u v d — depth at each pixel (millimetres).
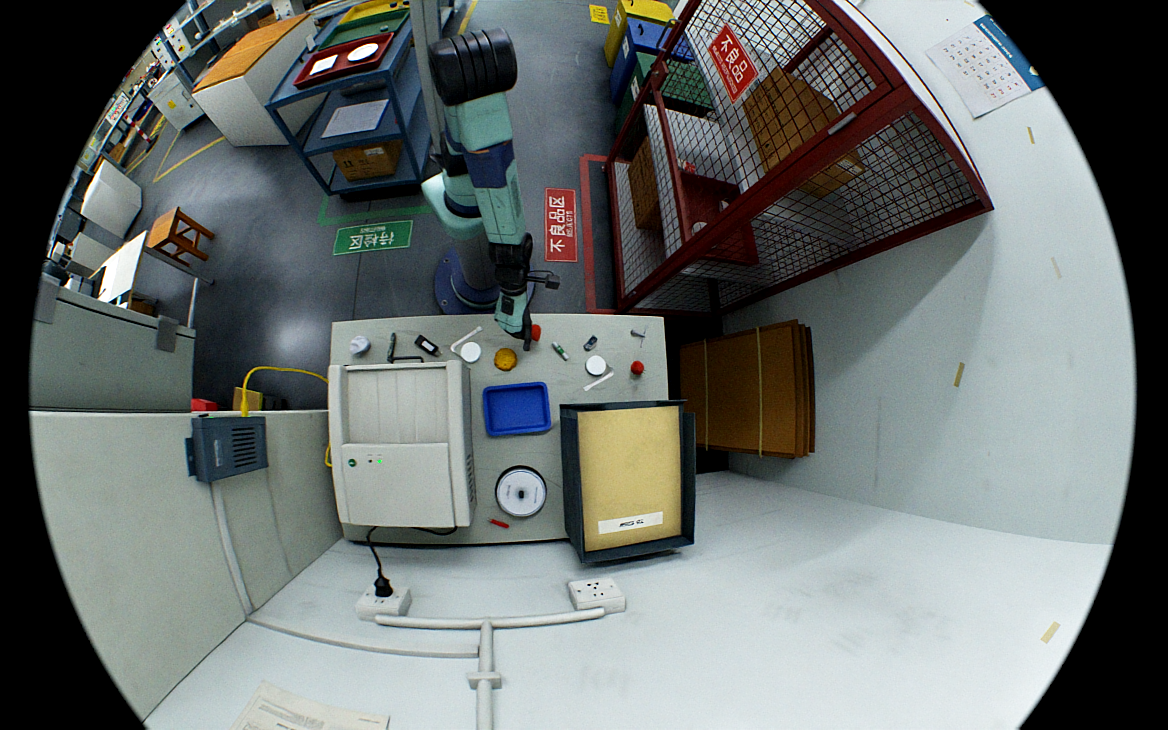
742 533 840
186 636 141
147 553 133
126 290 461
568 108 1725
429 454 649
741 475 1520
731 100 622
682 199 972
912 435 688
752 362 1316
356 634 394
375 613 444
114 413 120
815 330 1090
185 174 1024
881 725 134
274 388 1318
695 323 1806
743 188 705
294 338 1355
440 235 1543
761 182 600
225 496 352
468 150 387
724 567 663
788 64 793
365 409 666
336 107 962
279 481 537
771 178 567
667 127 986
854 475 907
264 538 442
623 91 1660
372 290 1461
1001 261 334
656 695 316
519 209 548
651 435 752
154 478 187
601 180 1738
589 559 672
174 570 178
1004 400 376
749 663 344
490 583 648
